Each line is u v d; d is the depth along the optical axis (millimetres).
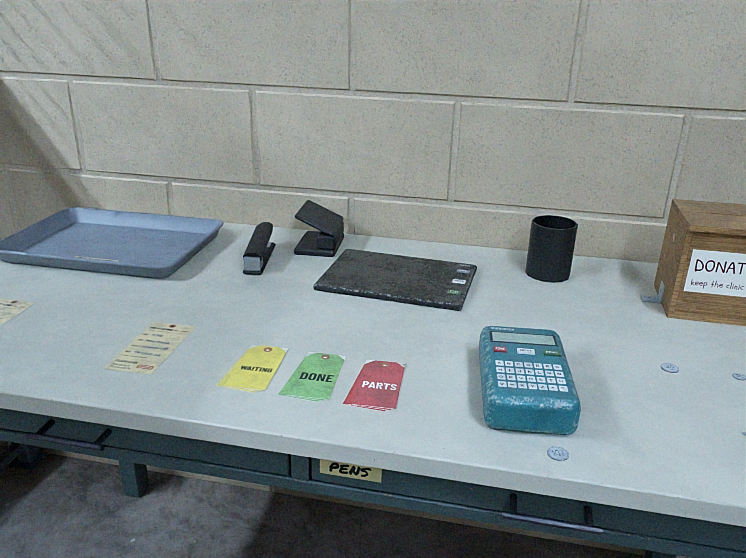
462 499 822
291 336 992
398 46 1232
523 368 827
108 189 1485
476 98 1244
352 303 1097
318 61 1274
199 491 1745
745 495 700
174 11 1294
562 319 1061
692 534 772
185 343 966
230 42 1295
